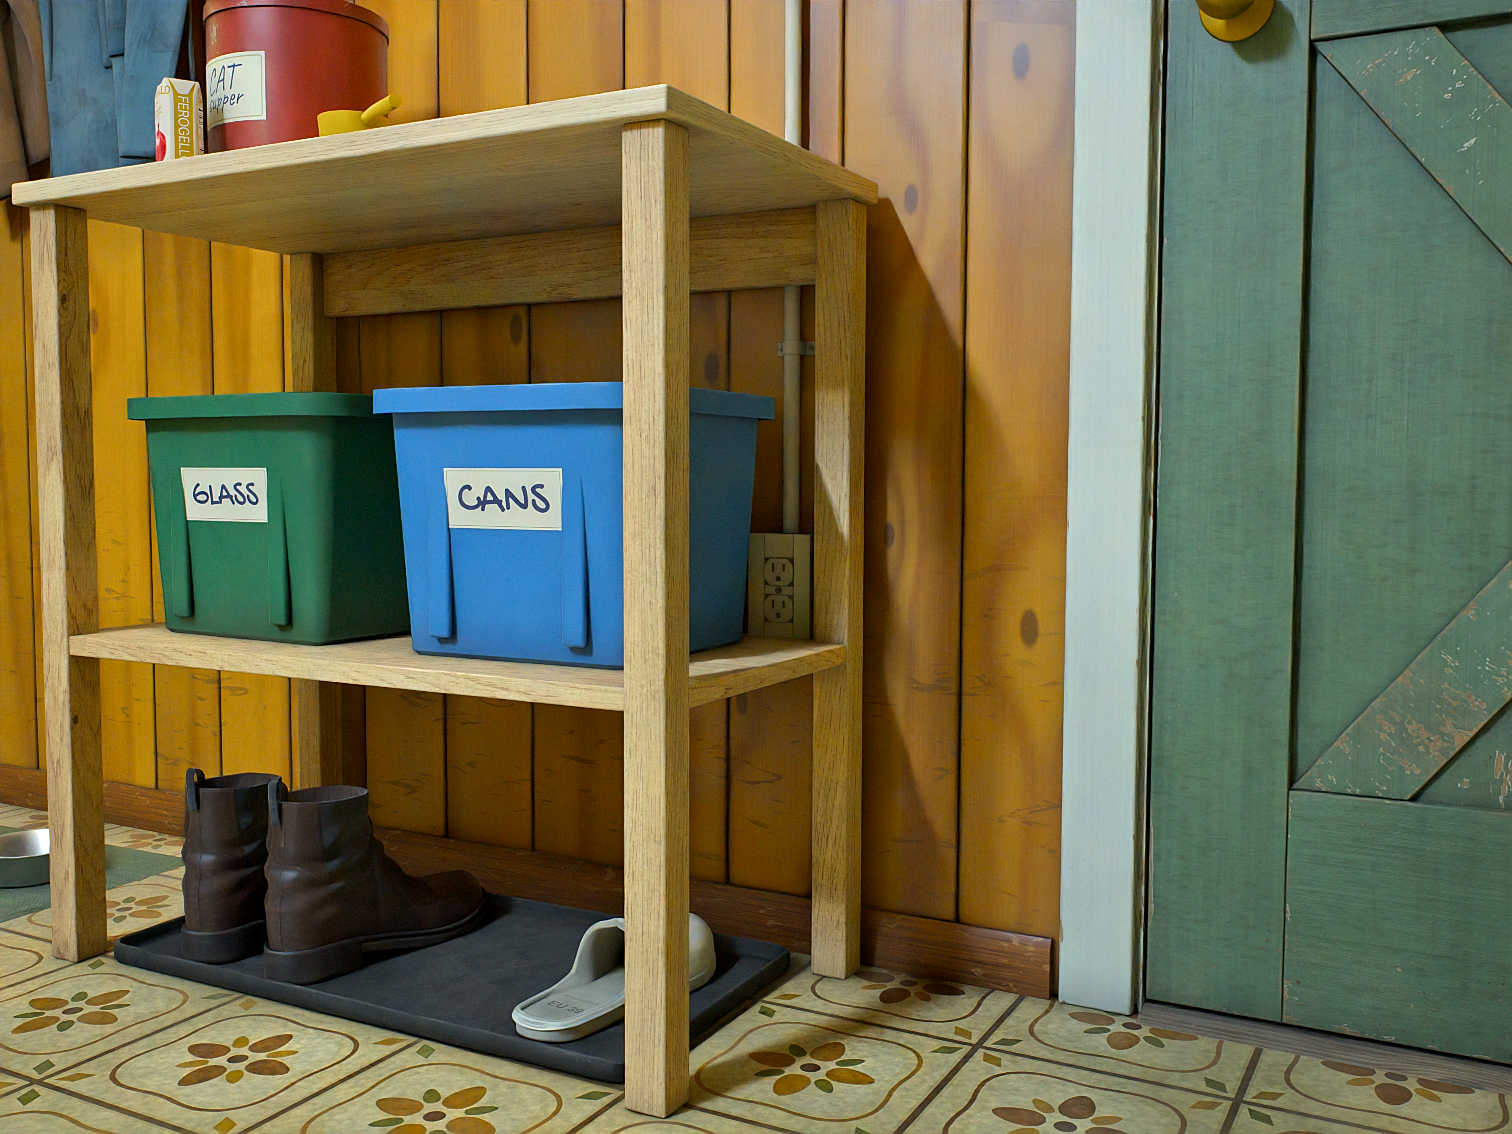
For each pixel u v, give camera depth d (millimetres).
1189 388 1282
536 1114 1119
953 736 1411
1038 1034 1282
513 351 1649
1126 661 1307
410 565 1289
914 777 1434
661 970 1103
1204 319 1272
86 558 1452
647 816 1101
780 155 1207
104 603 2031
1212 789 1293
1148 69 1267
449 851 1726
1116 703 1314
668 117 1059
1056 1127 1100
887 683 1442
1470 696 1191
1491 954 1189
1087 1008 1345
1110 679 1315
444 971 1422
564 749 1646
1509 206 1156
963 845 1412
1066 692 1336
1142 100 1271
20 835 1809
